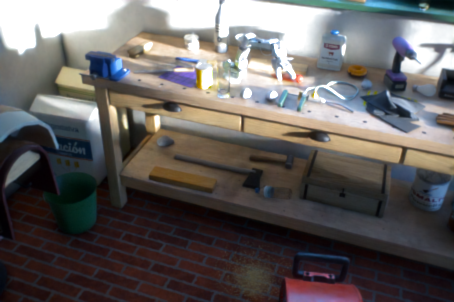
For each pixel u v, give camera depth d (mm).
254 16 2553
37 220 2739
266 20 2542
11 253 2526
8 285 2351
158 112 2367
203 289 2351
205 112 2269
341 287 1514
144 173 2723
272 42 2058
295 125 2136
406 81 2338
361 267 2486
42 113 2777
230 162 2826
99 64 2214
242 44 2163
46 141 2049
